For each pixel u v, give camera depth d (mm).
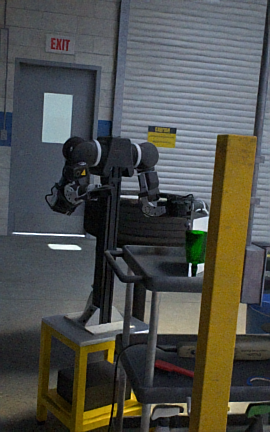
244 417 2085
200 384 1077
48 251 5793
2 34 6152
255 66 6723
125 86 6461
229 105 6733
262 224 7063
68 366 2911
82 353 2011
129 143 2099
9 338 3244
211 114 6716
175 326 3693
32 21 6193
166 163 6688
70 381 2183
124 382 1930
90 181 6591
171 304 4200
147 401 1528
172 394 1540
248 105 6791
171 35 6465
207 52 6580
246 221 1030
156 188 2213
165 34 6450
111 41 6396
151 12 6380
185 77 6574
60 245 6166
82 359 2015
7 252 5589
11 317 3618
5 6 6094
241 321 3913
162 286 1485
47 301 4031
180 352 1817
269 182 6989
